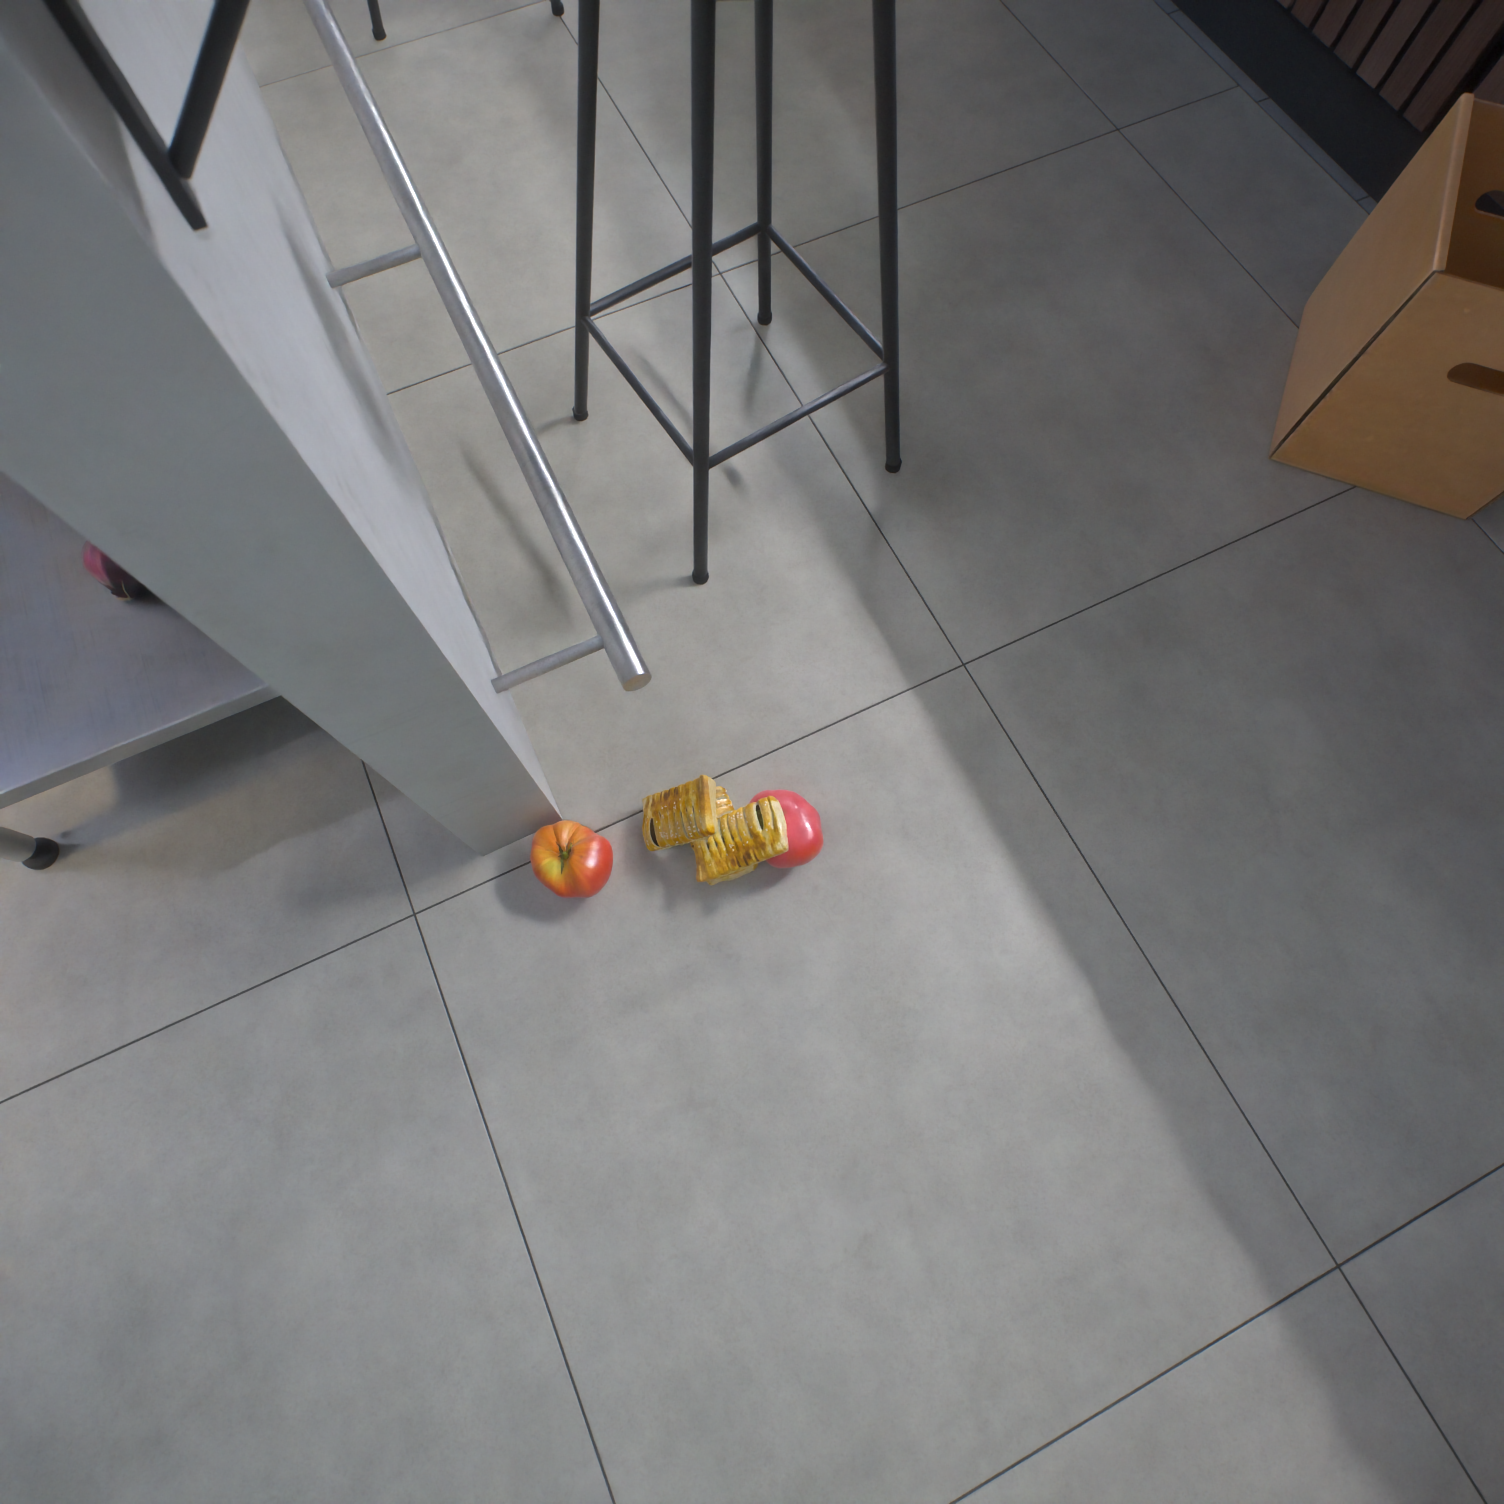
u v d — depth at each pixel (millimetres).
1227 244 1478
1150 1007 1046
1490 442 1160
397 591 578
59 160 297
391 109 1610
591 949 1075
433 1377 921
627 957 1071
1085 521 1287
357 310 1440
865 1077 1021
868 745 1166
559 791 1146
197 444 416
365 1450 899
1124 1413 906
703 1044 1035
